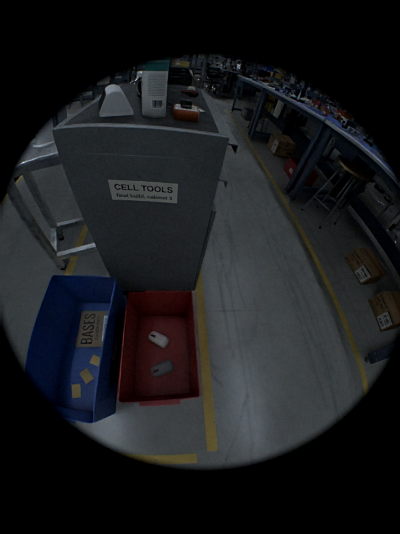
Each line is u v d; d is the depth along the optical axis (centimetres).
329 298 132.7
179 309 100.5
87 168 45.9
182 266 89.0
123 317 95.0
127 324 74.0
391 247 146.6
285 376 96.4
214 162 48.4
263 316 116.3
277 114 404.8
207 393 86.7
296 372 98.4
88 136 39.3
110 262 81.8
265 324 113.3
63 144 39.6
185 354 95.3
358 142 109.4
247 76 314.9
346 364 104.1
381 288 148.5
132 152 44.2
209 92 559.8
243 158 251.8
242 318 113.4
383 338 118.3
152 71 35.2
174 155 46.0
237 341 104.6
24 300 96.2
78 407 72.0
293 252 155.1
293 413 85.2
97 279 81.8
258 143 302.8
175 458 67.3
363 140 123.0
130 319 80.6
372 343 114.9
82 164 44.8
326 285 139.5
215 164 48.9
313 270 146.7
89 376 81.1
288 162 240.4
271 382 93.7
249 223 168.2
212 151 45.9
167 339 96.7
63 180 166.1
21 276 104.1
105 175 48.3
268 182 221.2
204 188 54.9
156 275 94.0
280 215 183.8
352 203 190.1
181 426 76.6
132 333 84.5
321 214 199.9
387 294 123.9
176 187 53.7
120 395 57.6
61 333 82.9
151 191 54.1
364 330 120.5
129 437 69.9
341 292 138.0
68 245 123.9
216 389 88.5
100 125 38.2
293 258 150.9
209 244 145.2
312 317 121.0
